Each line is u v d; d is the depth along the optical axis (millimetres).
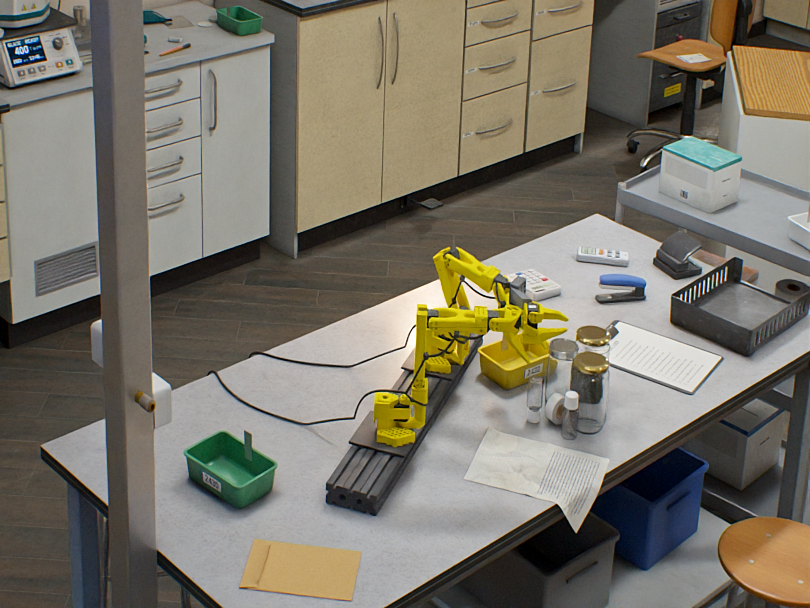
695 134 7898
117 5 2546
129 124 2629
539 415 3460
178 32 5883
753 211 4491
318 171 6241
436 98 6648
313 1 6014
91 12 2586
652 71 7873
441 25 6549
